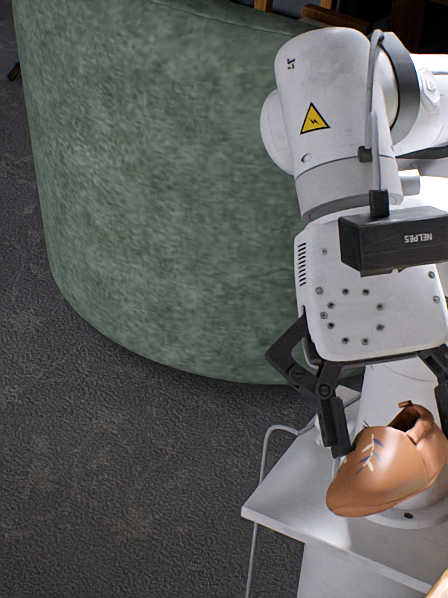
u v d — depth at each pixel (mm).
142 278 2158
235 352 2194
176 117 1934
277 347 934
